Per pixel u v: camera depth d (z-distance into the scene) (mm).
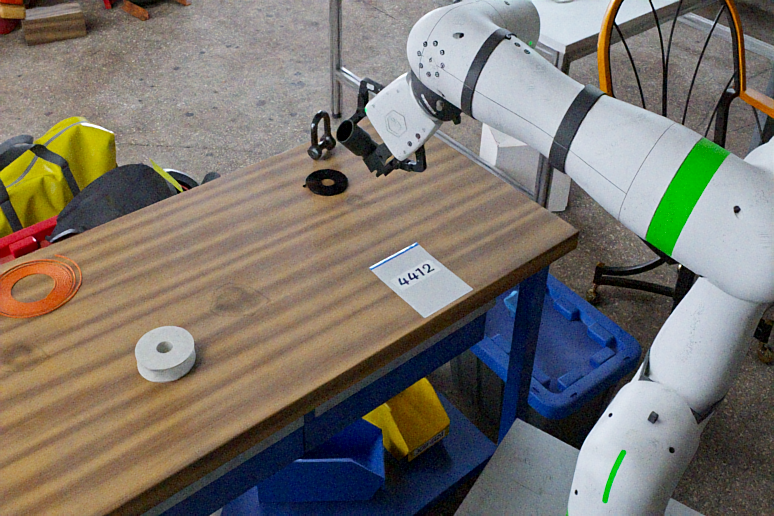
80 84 3947
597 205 3304
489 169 3051
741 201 869
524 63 991
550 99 973
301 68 4149
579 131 952
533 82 982
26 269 1510
